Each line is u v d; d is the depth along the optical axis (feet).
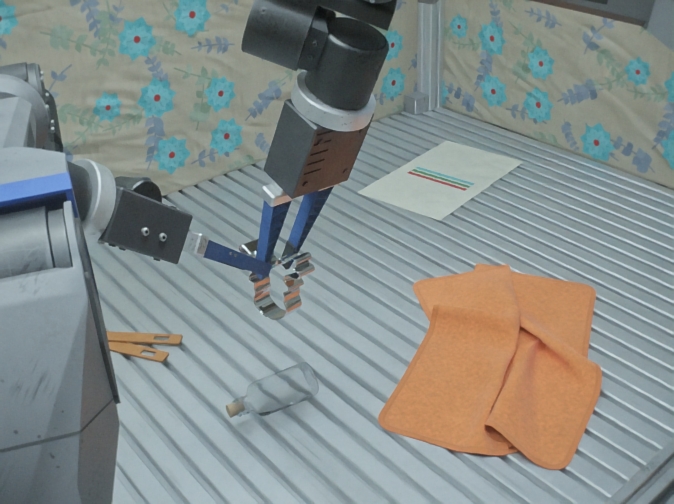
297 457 2.551
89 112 3.769
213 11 3.994
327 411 2.702
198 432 2.662
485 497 2.312
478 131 4.844
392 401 2.707
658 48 3.816
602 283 3.299
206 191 4.289
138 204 1.880
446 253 3.607
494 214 3.880
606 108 4.208
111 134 3.894
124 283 3.471
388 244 3.667
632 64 3.974
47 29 3.468
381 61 1.916
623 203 3.924
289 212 4.037
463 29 4.844
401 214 3.940
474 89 4.962
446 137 4.782
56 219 0.788
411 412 2.653
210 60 4.100
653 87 3.923
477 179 4.230
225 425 2.699
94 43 3.644
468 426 2.566
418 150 4.621
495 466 2.420
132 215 1.872
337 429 2.604
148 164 4.104
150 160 4.102
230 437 2.591
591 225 3.740
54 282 0.731
